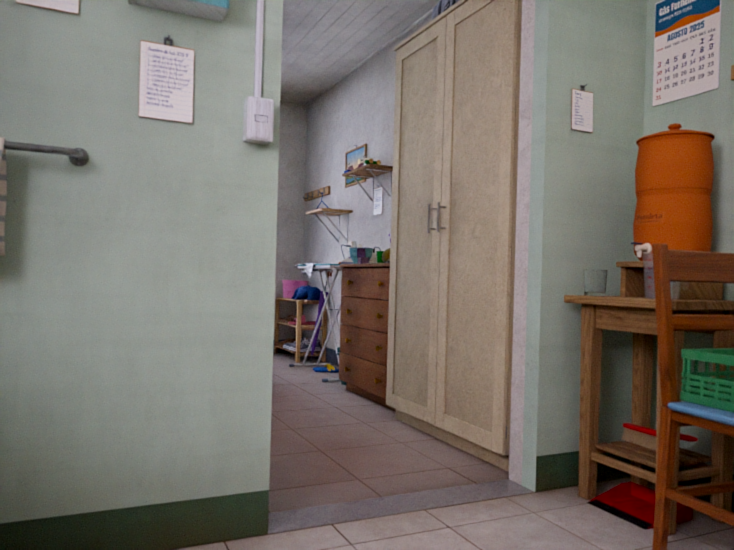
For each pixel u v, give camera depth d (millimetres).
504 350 2375
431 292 2881
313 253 5818
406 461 2525
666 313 1664
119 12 1592
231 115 1719
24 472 1511
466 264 2639
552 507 2053
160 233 1641
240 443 1740
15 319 1499
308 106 6060
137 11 1610
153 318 1636
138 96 1614
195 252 1681
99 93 1574
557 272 2233
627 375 2390
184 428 1674
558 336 2238
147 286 1629
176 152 1657
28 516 1516
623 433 2194
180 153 1661
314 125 5886
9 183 1490
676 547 1765
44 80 1520
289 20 4118
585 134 2283
